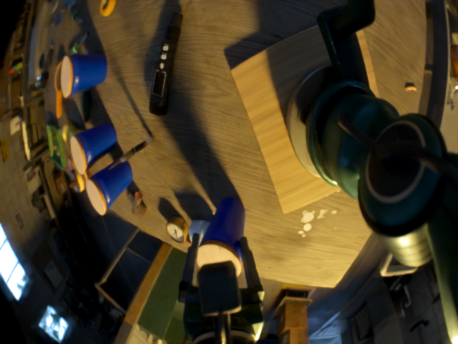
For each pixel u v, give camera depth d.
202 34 0.239
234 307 0.076
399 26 0.148
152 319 1.030
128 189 0.410
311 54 0.213
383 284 1.445
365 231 0.339
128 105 0.309
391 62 0.188
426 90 0.643
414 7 0.104
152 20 0.230
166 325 1.041
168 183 0.371
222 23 0.228
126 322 0.868
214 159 0.328
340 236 0.355
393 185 0.055
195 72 0.268
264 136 0.277
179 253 1.691
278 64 0.229
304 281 0.439
